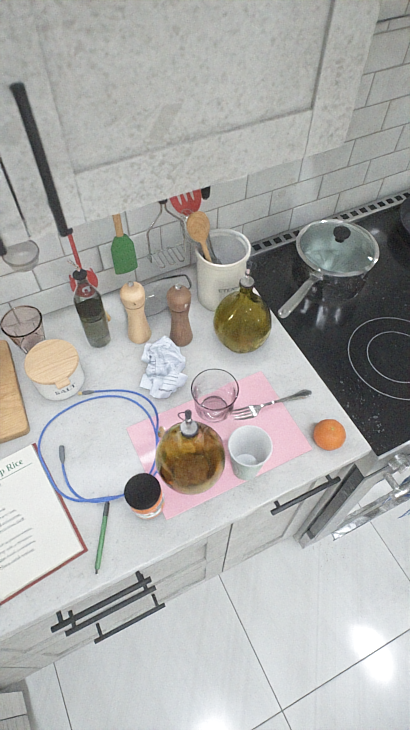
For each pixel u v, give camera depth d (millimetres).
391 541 1736
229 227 1193
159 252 1153
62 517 862
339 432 919
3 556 821
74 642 1363
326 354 1082
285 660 1529
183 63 508
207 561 1275
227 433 969
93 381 1038
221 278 1047
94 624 1240
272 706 1462
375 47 977
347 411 1001
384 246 1281
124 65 483
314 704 1465
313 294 1162
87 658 1528
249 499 896
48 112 477
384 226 1326
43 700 1466
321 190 1242
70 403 1007
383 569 1683
